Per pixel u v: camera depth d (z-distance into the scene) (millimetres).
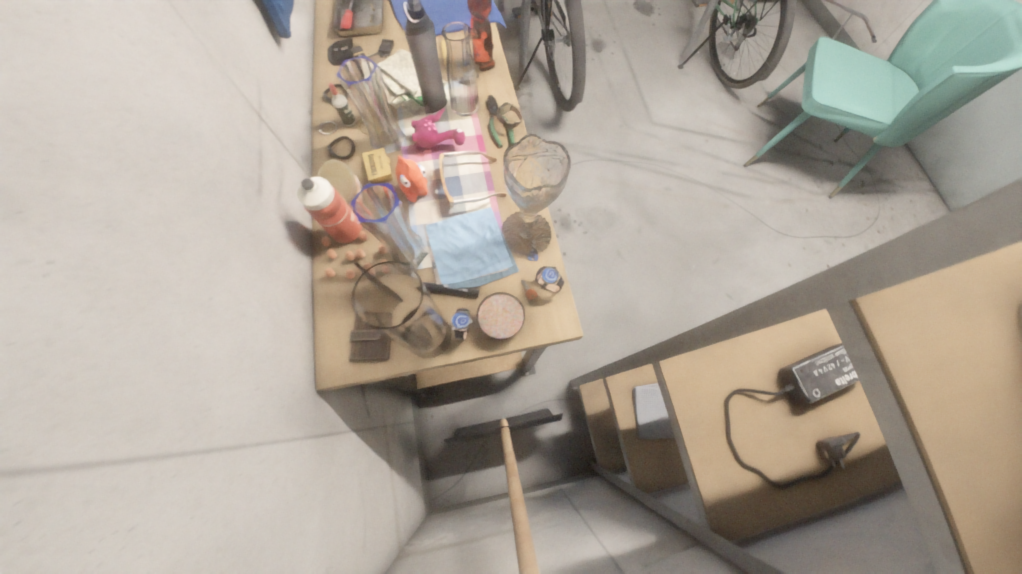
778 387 678
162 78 417
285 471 538
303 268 726
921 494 255
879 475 627
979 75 1103
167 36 432
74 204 293
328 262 763
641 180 1913
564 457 1453
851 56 1592
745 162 1978
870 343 283
